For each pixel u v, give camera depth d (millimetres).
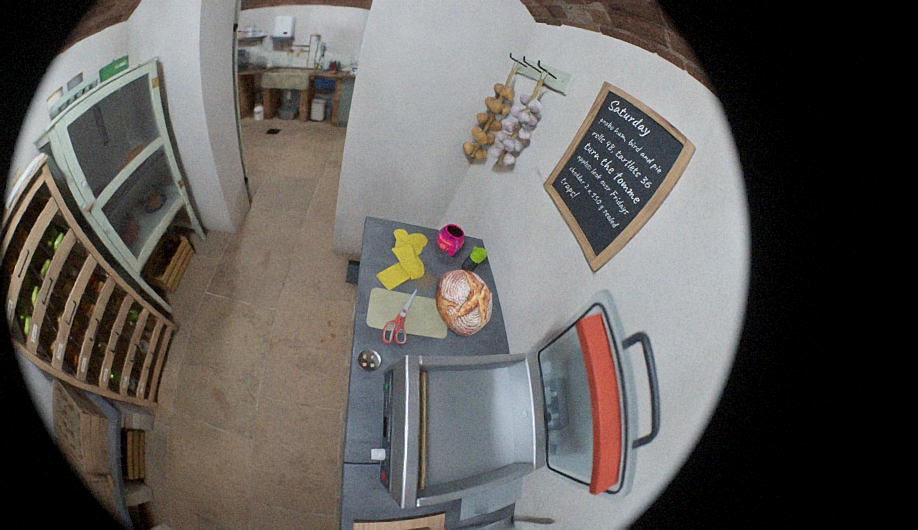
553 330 509
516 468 288
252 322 1363
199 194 1397
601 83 312
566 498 176
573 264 484
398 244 845
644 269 254
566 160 505
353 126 1060
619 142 305
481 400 442
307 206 2125
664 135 156
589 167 423
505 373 494
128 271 767
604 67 275
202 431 819
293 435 993
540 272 614
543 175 631
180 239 1394
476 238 987
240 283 1508
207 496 523
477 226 1060
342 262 1821
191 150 1100
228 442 840
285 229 1902
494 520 274
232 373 1122
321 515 674
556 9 307
